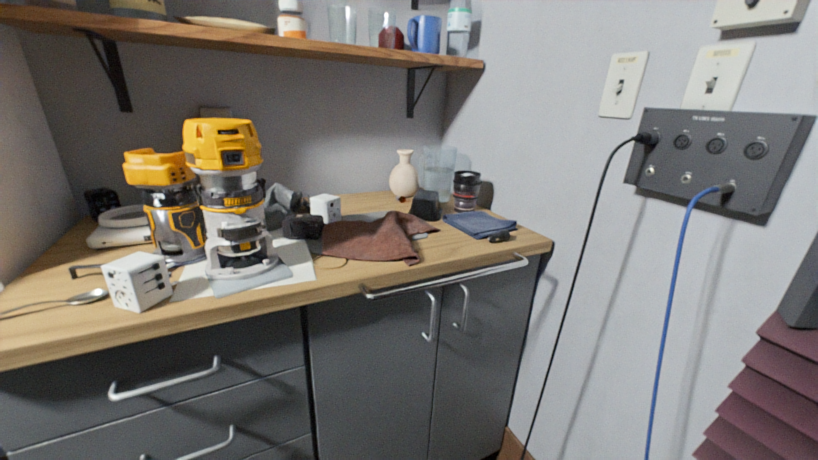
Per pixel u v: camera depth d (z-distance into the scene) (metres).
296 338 0.608
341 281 0.582
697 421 0.597
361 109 1.042
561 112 0.760
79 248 0.651
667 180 0.544
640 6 0.591
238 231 0.536
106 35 0.666
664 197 0.597
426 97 1.126
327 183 1.076
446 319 0.772
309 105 0.971
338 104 1.006
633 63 0.607
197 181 0.911
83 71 0.739
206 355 0.543
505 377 0.974
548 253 0.847
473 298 0.789
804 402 0.459
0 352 0.400
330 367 0.667
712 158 0.489
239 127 0.497
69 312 0.469
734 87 0.491
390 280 0.628
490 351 0.895
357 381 0.714
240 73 0.870
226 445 0.577
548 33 0.763
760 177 0.446
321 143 1.024
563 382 0.859
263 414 0.634
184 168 0.568
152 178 0.542
